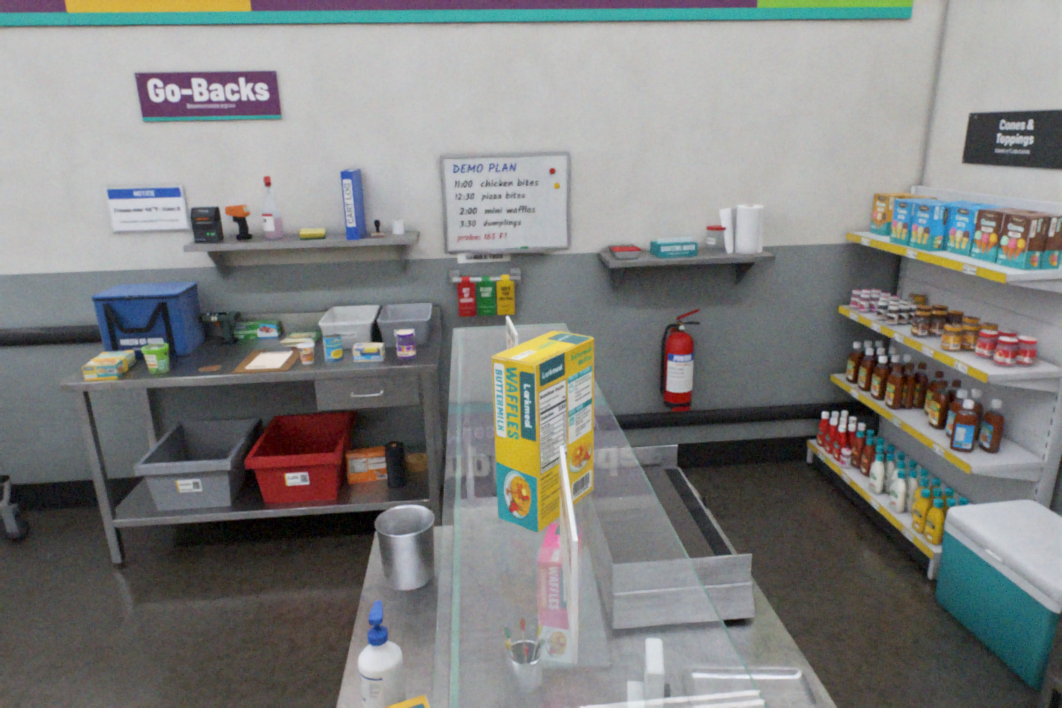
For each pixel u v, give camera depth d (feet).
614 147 10.973
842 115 11.169
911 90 11.158
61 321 10.941
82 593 9.605
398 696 3.806
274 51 10.110
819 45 10.818
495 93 10.568
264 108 10.283
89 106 10.088
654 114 10.884
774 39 10.727
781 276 11.871
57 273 10.724
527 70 10.516
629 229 11.380
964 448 9.316
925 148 11.458
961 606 8.633
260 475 10.113
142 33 9.880
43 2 9.616
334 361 9.768
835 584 9.452
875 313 11.464
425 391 9.807
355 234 10.121
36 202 10.398
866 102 11.145
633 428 12.381
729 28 10.617
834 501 11.532
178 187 10.489
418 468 11.170
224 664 8.255
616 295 11.688
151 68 10.021
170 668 8.211
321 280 11.143
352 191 9.941
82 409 9.412
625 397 12.253
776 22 10.657
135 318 9.966
